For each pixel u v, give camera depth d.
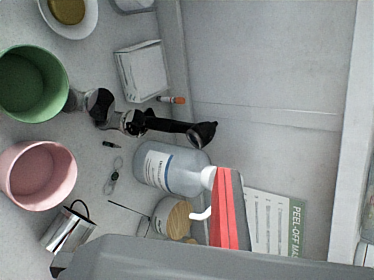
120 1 0.557
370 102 0.328
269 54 0.572
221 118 0.704
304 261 0.096
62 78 0.449
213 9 0.600
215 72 0.659
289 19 0.525
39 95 0.473
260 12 0.549
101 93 0.460
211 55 0.647
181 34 0.655
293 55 0.547
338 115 0.544
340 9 0.475
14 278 0.493
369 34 0.303
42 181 0.501
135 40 0.627
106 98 0.469
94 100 0.451
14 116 0.398
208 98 0.701
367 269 0.096
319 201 0.646
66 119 0.525
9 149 0.440
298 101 0.579
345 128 0.356
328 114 0.554
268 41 0.563
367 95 0.327
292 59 0.551
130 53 0.574
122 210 0.677
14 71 0.437
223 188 0.140
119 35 0.590
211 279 0.087
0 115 0.436
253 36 0.576
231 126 0.697
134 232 0.723
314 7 0.495
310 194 0.651
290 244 0.739
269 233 0.764
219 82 0.664
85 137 0.563
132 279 0.085
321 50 0.517
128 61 0.570
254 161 0.701
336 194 0.399
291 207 0.689
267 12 0.542
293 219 0.700
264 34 0.562
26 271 0.509
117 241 0.094
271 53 0.569
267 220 0.749
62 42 0.496
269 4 0.534
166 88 0.673
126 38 0.606
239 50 0.605
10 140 0.453
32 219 0.503
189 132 0.570
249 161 0.710
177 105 0.745
